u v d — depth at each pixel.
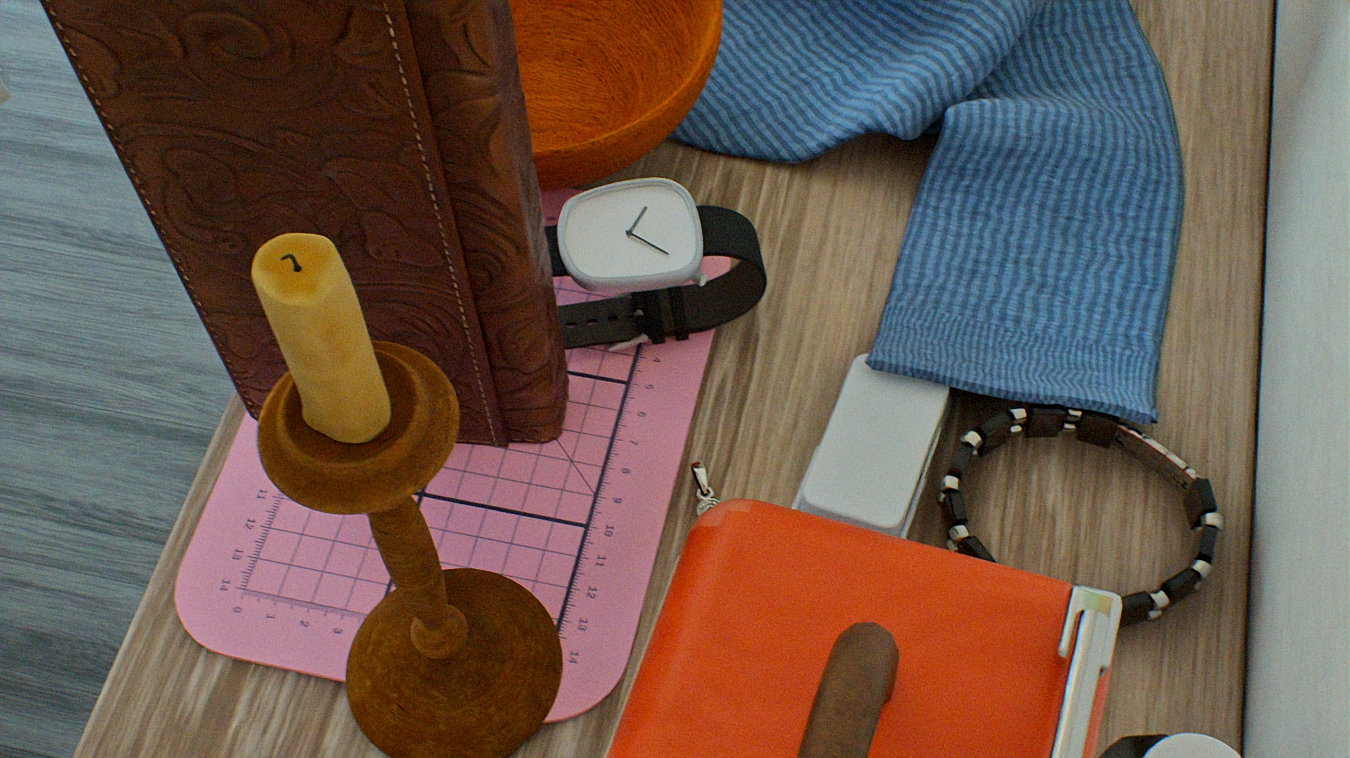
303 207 0.375
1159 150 0.514
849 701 0.247
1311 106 0.477
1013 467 0.461
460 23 0.318
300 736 0.426
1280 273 0.477
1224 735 0.417
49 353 1.679
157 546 1.553
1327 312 0.415
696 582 0.303
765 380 0.480
